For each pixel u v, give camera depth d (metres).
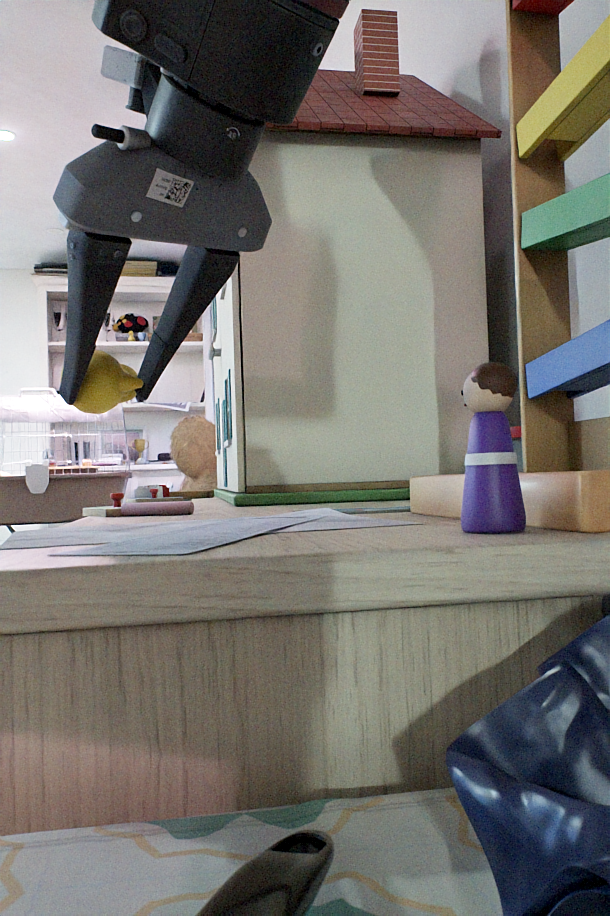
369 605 0.263
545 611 0.283
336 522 0.421
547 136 0.484
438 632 0.275
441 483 0.442
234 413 0.769
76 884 0.195
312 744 0.266
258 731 0.263
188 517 0.549
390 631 0.272
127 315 4.150
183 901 0.186
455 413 0.789
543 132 0.478
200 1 0.317
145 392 0.487
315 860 0.177
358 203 0.778
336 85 0.935
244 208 0.412
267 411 0.755
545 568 0.275
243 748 0.262
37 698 0.250
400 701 0.272
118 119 2.532
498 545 0.274
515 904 0.165
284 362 0.759
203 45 0.325
